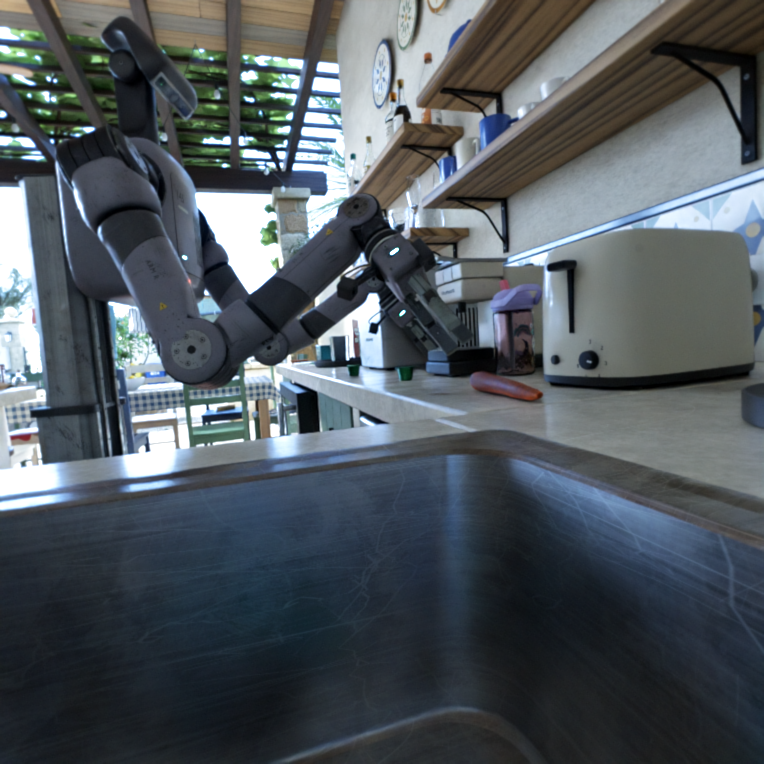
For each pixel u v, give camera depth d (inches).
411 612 12.21
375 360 53.32
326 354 100.81
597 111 37.51
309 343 47.67
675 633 7.44
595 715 9.14
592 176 45.69
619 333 21.97
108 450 36.98
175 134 163.82
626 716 8.41
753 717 6.33
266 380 155.84
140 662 10.37
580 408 18.14
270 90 151.95
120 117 36.16
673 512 7.50
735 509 7.25
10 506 9.98
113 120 164.61
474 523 12.29
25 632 9.76
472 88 57.02
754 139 31.40
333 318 47.21
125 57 34.96
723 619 6.70
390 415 28.39
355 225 27.17
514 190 56.61
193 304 27.69
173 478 11.38
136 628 10.35
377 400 30.74
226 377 27.36
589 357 22.68
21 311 601.91
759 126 31.37
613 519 8.62
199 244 39.95
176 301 26.20
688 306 22.57
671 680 7.52
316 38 123.89
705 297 23.04
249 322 26.16
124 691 10.27
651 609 7.86
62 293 34.73
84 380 35.60
